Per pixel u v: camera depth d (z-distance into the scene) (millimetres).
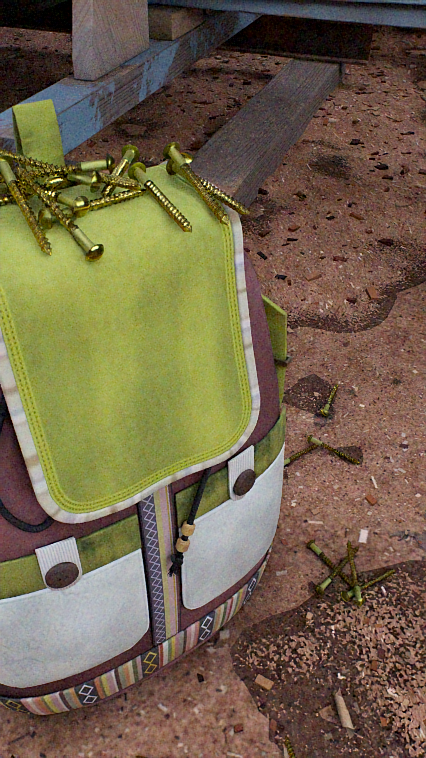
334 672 660
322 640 685
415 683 648
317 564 754
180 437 454
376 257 1263
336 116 1812
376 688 645
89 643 531
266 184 1491
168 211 406
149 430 439
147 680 652
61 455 411
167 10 1433
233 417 474
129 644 567
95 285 384
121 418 422
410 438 908
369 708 632
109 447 424
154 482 456
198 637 640
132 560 509
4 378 374
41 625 497
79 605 500
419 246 1310
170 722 622
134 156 466
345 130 1748
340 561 757
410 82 2094
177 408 445
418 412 947
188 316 426
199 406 452
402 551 768
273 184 1490
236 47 2063
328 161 1626
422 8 1303
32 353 380
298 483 845
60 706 587
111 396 414
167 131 1741
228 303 444
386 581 738
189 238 409
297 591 728
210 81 2047
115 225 396
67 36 2500
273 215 1406
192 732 615
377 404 959
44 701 572
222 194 417
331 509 814
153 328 417
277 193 1470
